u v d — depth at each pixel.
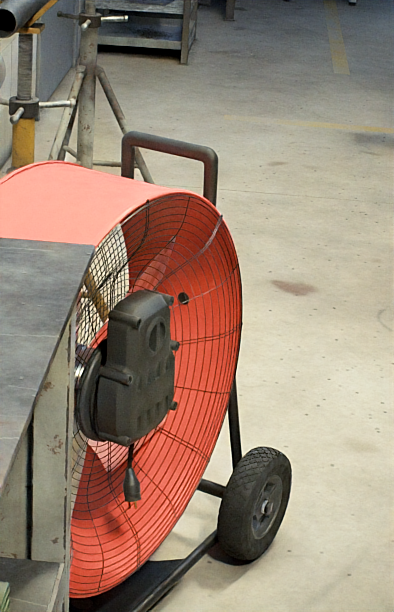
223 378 2.323
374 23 7.503
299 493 2.685
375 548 2.511
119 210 1.919
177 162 4.743
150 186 2.030
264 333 3.410
